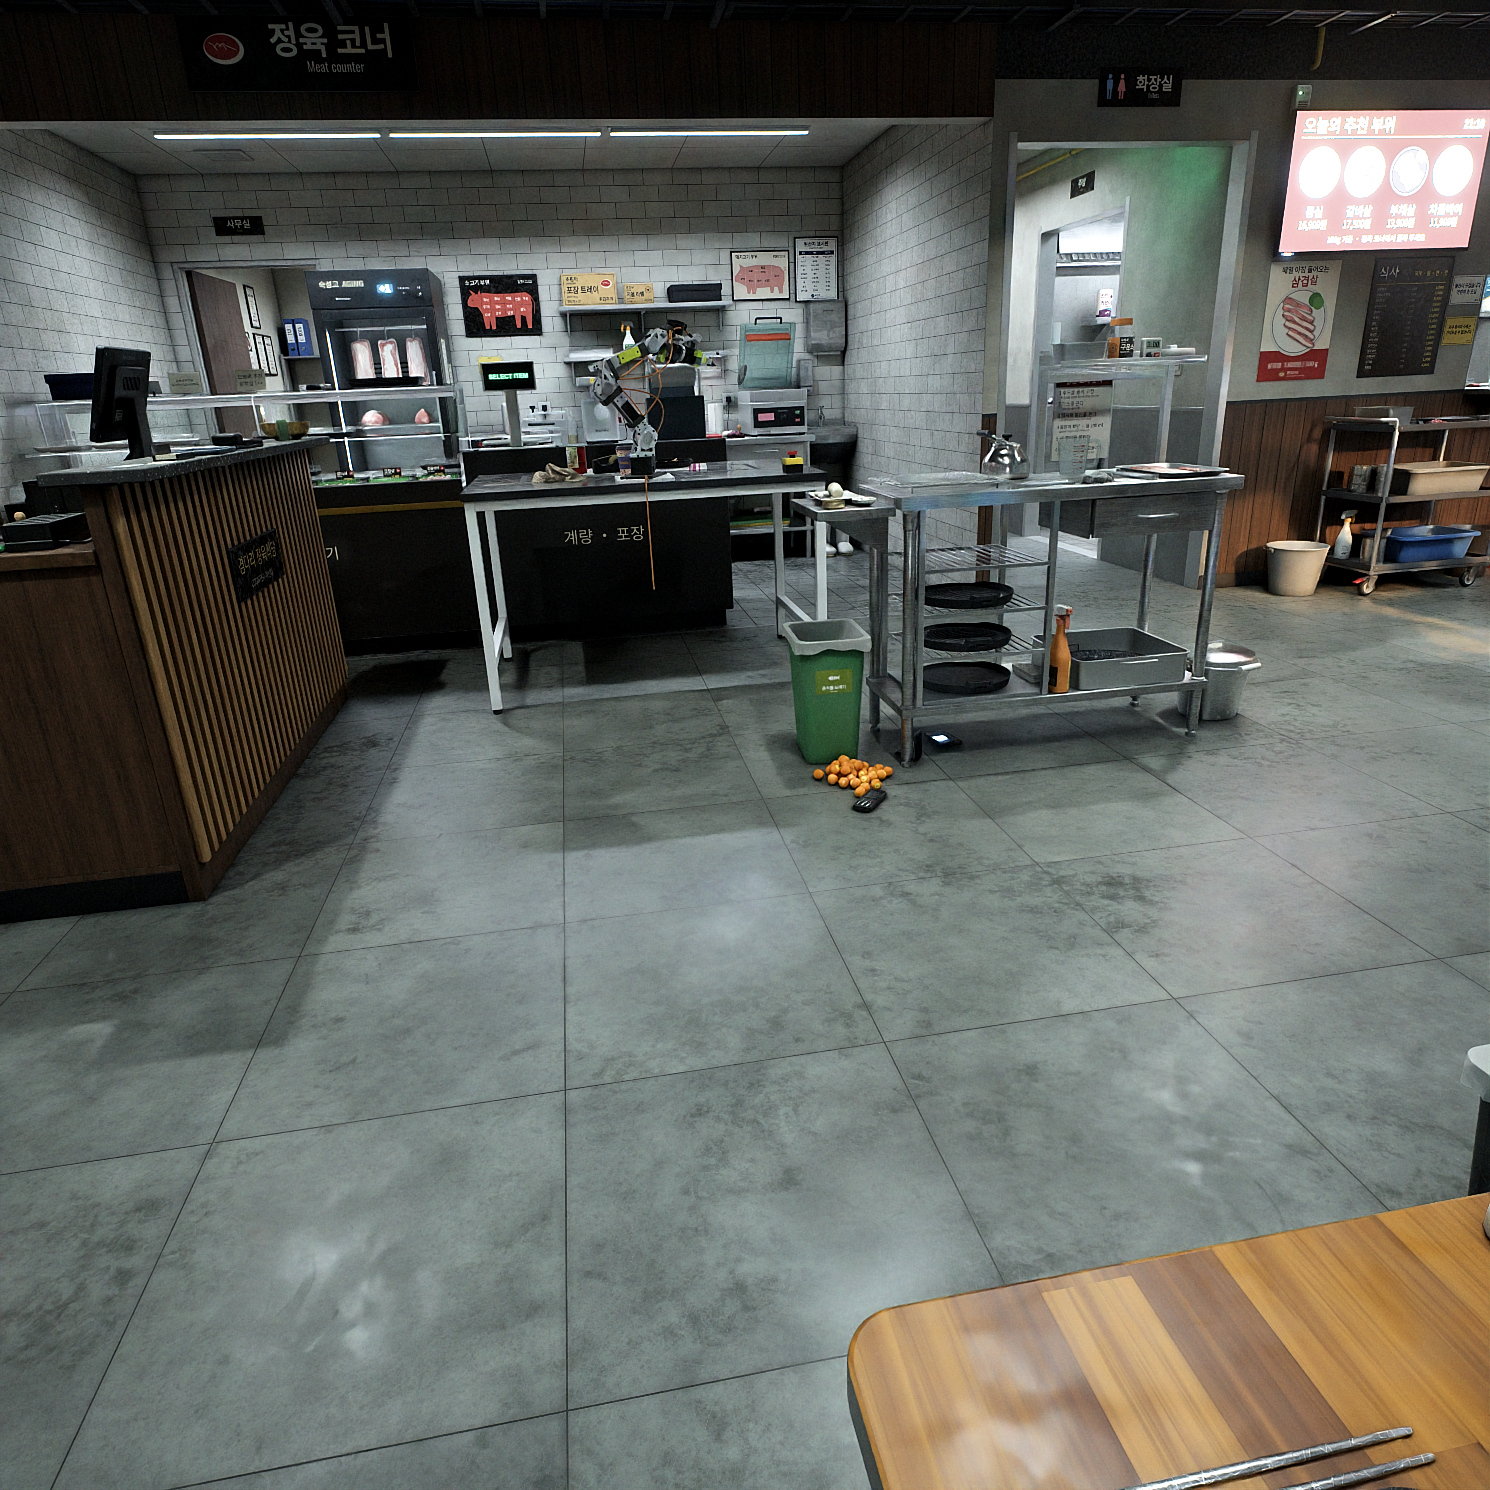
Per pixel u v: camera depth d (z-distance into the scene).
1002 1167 1.546
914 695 3.179
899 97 4.404
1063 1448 0.445
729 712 3.771
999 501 2.882
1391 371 5.246
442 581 4.759
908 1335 0.500
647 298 6.643
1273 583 5.275
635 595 4.945
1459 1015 1.853
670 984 2.062
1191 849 2.537
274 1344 1.309
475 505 3.596
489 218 6.543
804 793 2.993
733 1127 1.656
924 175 5.372
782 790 3.023
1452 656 4.057
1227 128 4.692
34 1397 1.253
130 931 2.372
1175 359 3.097
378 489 4.571
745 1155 1.594
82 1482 1.150
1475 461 5.517
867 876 2.474
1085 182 6.181
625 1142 1.634
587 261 6.730
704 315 6.974
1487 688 3.651
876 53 4.330
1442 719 3.361
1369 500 5.047
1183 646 3.533
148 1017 2.031
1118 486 2.931
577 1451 1.159
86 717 2.307
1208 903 2.278
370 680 4.431
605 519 4.795
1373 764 3.015
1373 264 5.038
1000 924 2.231
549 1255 1.425
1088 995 1.963
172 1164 1.631
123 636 2.262
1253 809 2.748
